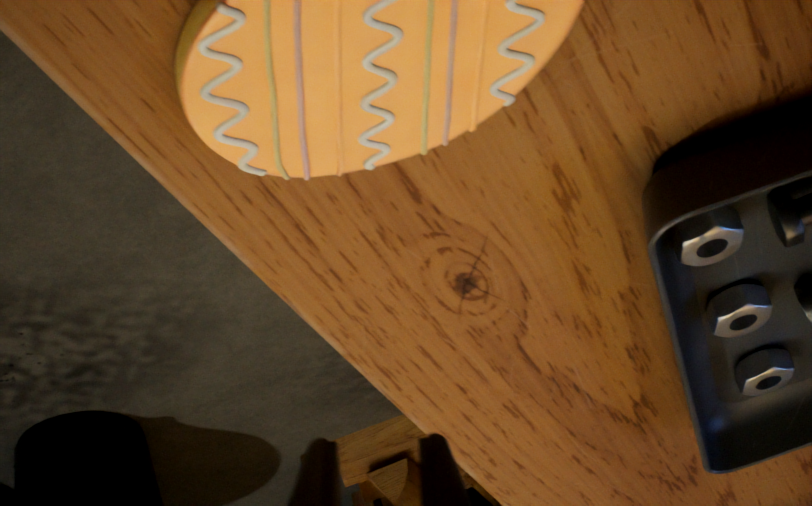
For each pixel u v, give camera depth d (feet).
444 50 0.995
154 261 6.393
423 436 8.160
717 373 1.571
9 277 6.240
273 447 8.171
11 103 5.324
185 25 0.949
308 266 1.229
